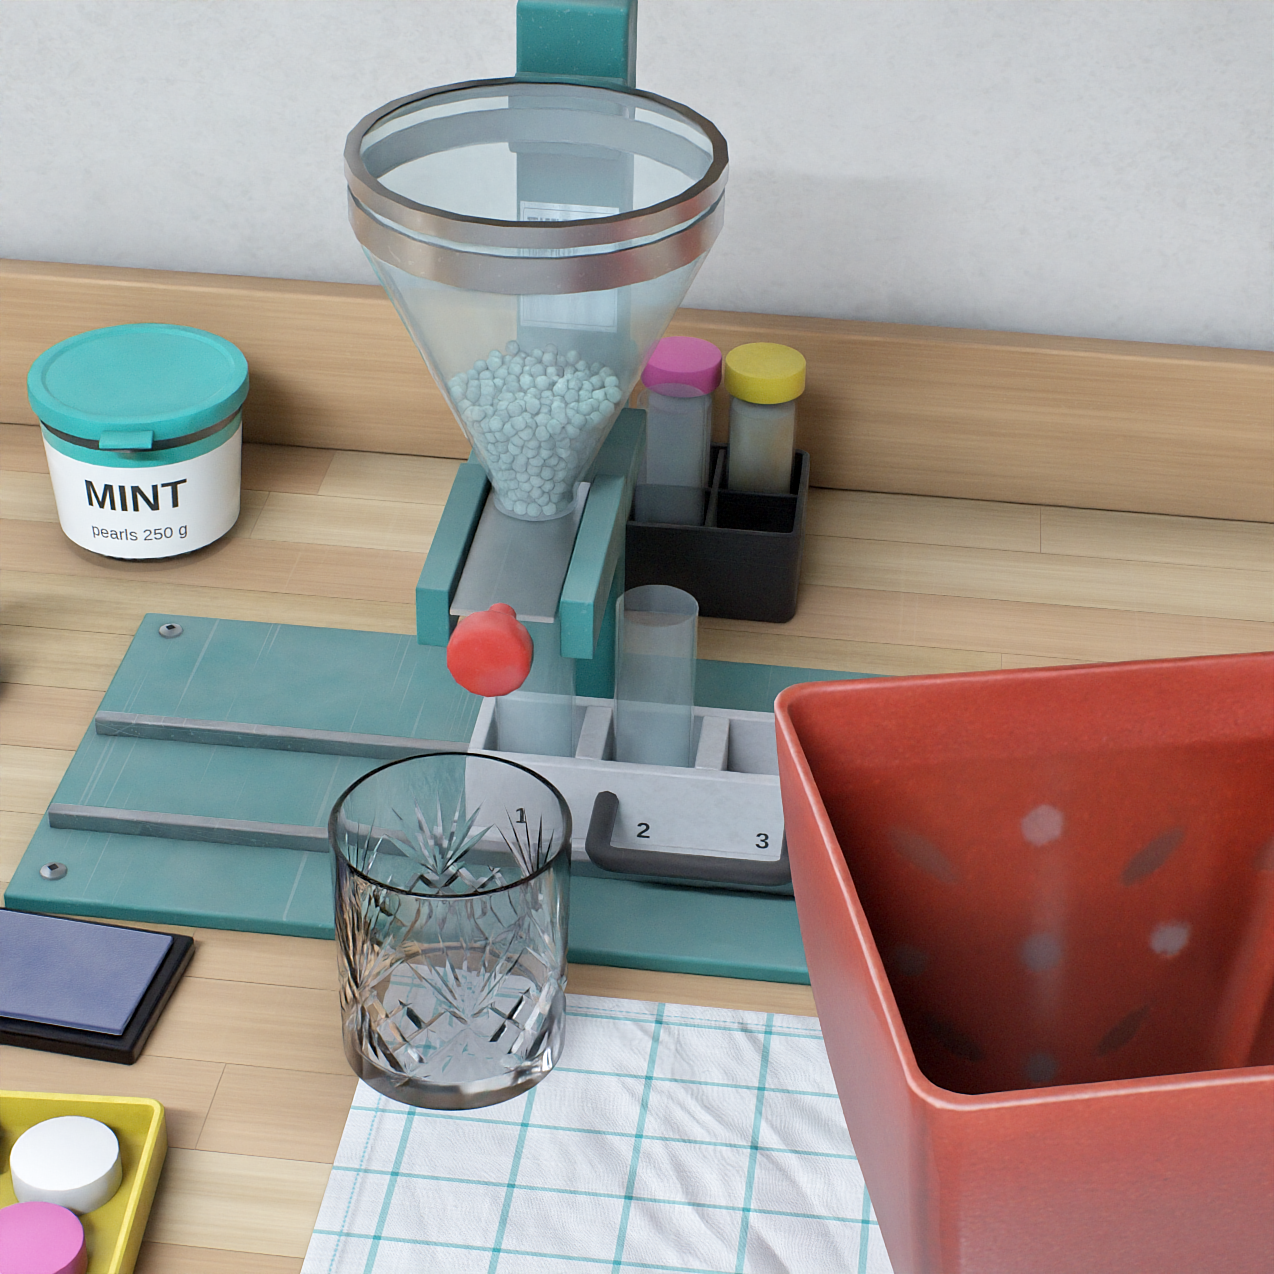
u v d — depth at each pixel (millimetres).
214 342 1214
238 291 1255
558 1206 879
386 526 1237
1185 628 1180
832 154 1208
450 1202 880
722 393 1253
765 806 999
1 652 1143
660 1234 870
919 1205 710
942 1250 717
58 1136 879
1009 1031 895
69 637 1154
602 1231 871
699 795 999
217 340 1215
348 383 1274
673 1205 881
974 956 883
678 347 1177
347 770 1065
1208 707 860
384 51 1207
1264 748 870
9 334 1281
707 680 1124
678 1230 872
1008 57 1174
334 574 1201
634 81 987
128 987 950
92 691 1121
